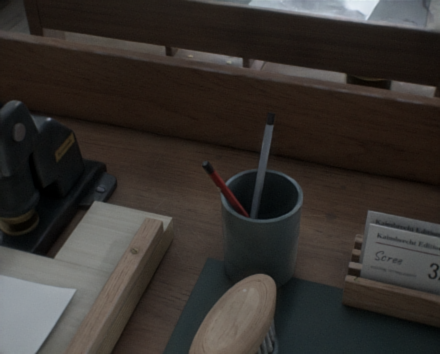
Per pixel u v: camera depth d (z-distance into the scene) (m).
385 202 0.774
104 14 0.881
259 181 0.661
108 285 0.622
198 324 0.642
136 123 0.885
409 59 0.784
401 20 1.096
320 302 0.661
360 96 0.754
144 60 0.819
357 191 0.790
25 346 0.583
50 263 0.666
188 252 0.717
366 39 0.786
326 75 0.974
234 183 0.661
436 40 0.760
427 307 0.623
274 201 0.685
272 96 0.791
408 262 0.628
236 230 0.627
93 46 0.845
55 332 0.601
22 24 2.784
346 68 0.817
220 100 0.819
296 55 0.828
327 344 0.622
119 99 0.869
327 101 0.771
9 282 0.646
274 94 0.788
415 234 0.617
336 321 0.642
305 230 0.740
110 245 0.685
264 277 0.609
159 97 0.846
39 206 0.738
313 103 0.779
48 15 0.911
